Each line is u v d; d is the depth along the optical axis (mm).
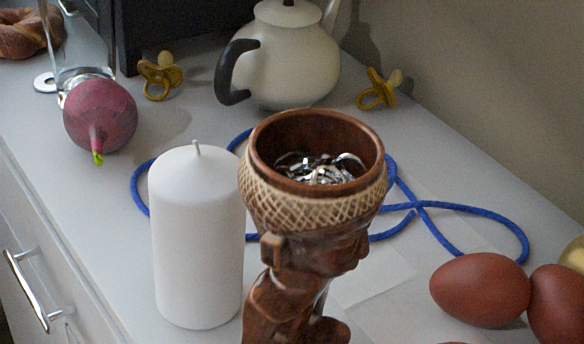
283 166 414
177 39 798
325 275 414
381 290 583
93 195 660
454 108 730
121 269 596
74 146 712
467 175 690
